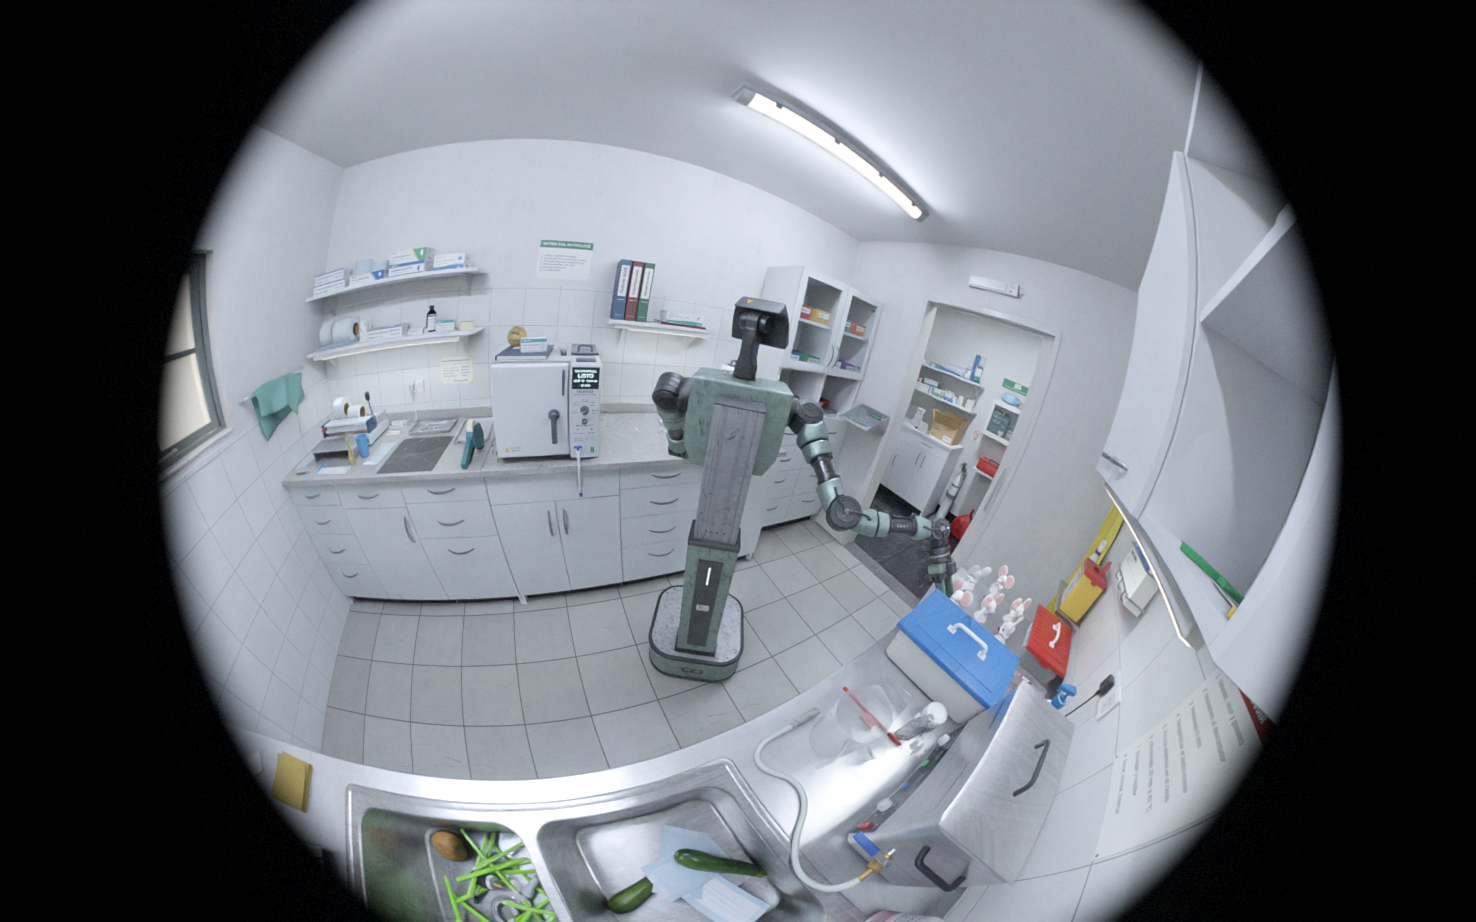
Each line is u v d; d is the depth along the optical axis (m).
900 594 2.038
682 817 0.327
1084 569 0.610
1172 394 0.132
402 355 0.887
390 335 0.724
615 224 1.285
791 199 1.626
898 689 0.540
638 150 1.104
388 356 0.824
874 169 0.956
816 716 0.478
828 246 1.997
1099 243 0.514
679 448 1.159
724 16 0.239
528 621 1.226
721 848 0.266
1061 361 1.044
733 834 0.303
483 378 1.251
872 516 0.828
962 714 0.424
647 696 1.098
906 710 0.486
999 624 0.731
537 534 1.197
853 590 2.030
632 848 0.223
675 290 1.642
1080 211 0.454
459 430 1.092
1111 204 0.287
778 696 1.232
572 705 0.927
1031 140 0.331
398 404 0.957
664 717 1.023
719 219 1.548
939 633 0.564
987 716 0.299
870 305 2.090
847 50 0.322
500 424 0.928
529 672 0.979
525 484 1.083
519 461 1.058
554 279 1.261
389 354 0.825
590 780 0.267
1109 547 0.656
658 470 1.411
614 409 1.746
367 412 0.815
